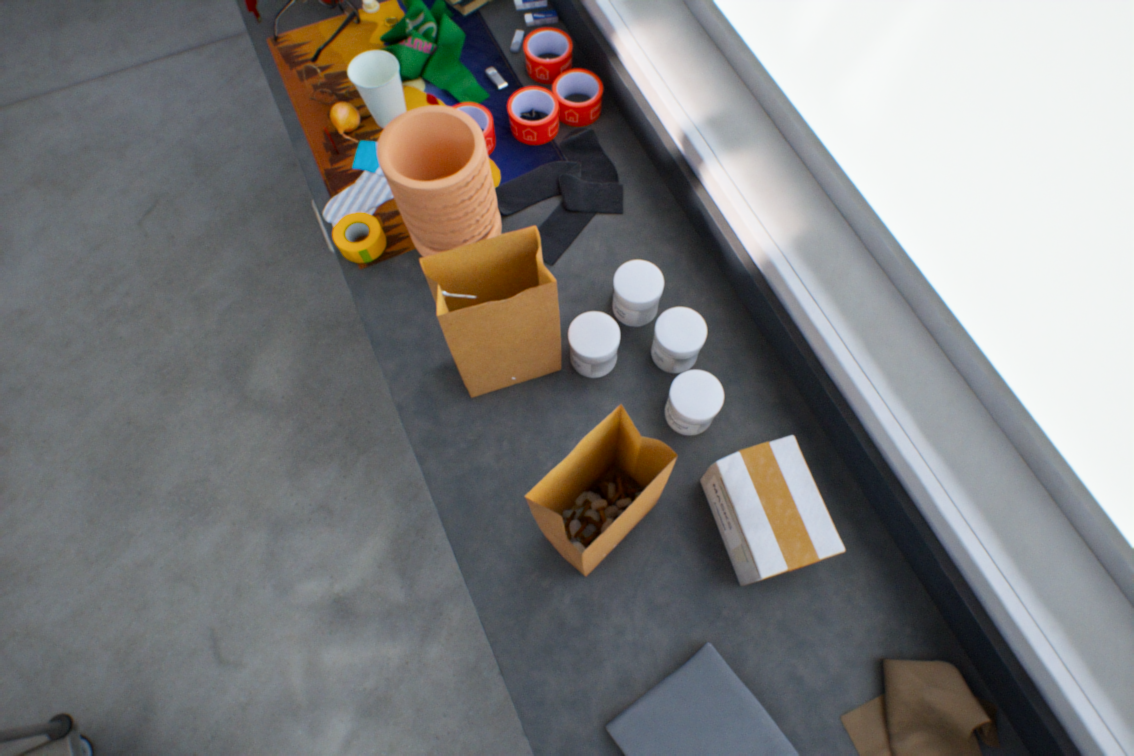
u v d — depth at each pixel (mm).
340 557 1815
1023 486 828
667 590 928
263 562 1807
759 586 932
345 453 1925
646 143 1191
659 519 964
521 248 851
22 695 1677
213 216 2222
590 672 887
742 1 1019
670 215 1163
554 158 1205
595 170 1194
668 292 1105
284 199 2252
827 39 883
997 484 829
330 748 1644
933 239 856
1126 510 755
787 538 838
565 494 860
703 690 862
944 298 882
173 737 1647
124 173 2283
